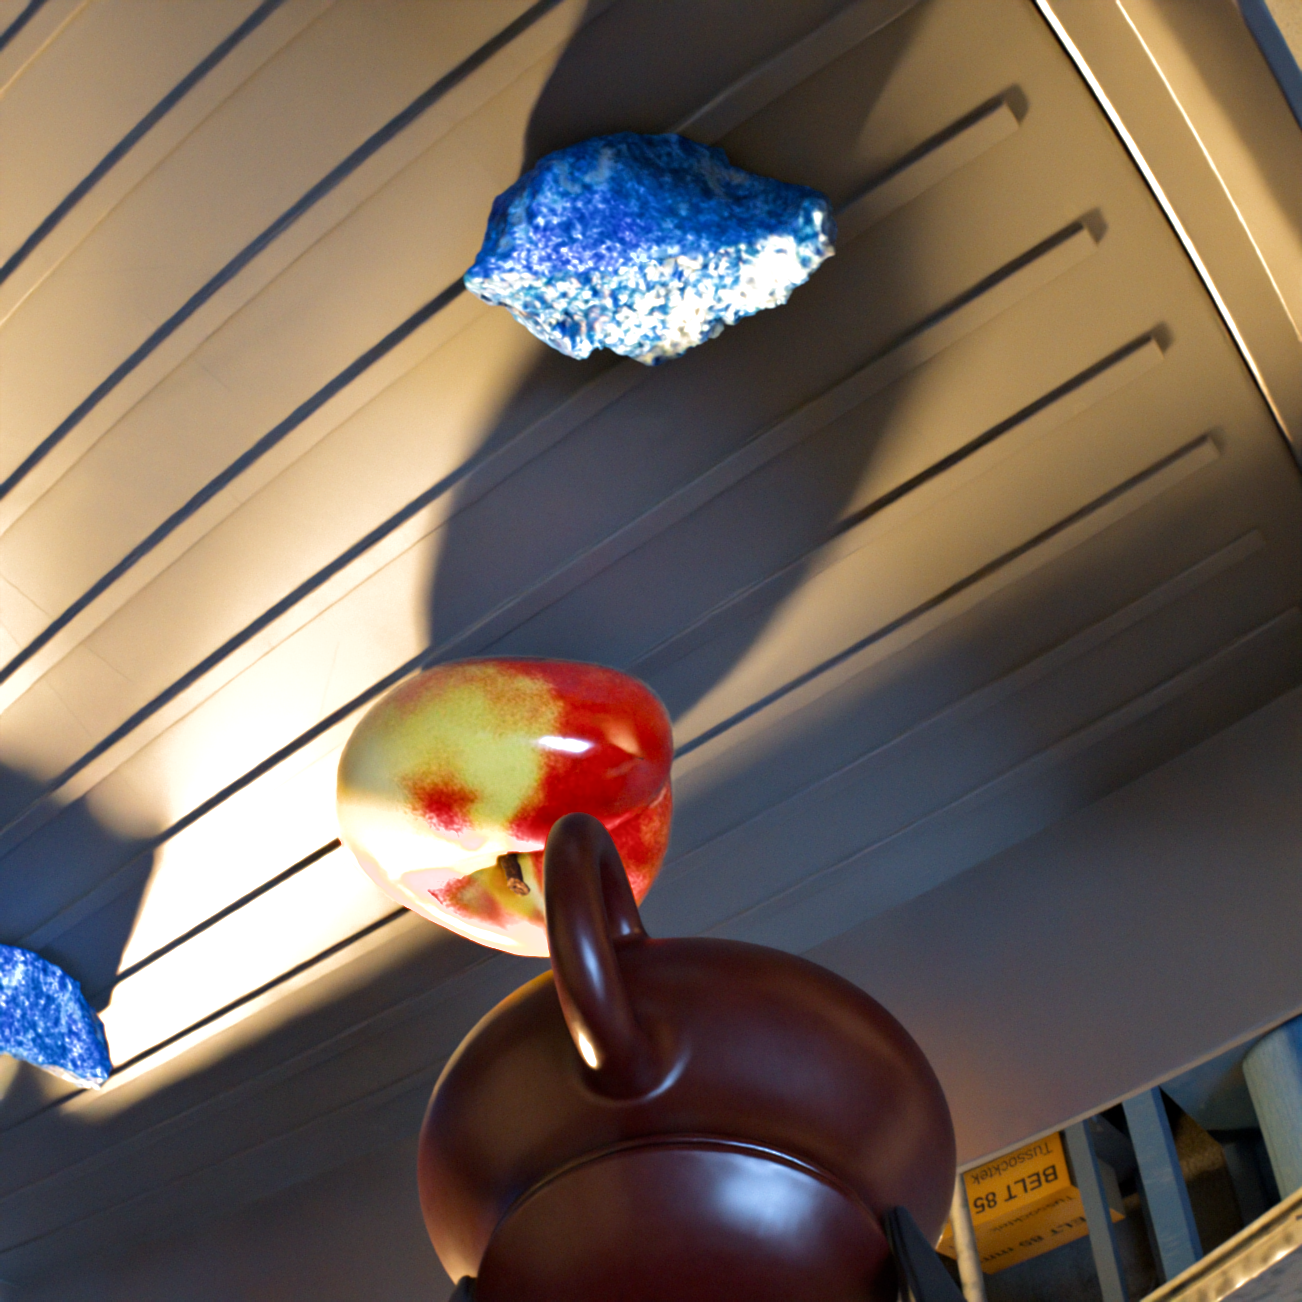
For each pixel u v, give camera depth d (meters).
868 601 0.302
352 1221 0.441
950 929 0.360
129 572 0.283
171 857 0.344
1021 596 0.304
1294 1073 1.998
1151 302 0.254
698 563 0.292
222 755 0.323
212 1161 0.459
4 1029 0.355
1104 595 0.305
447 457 0.271
